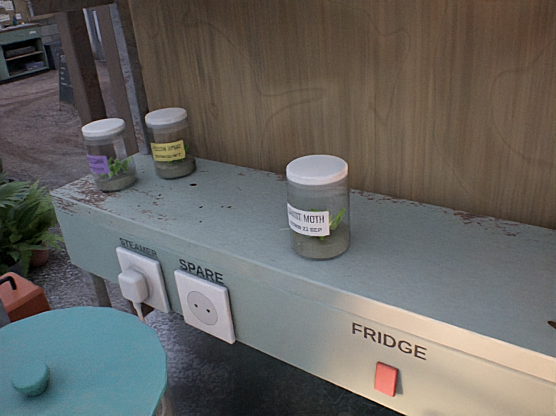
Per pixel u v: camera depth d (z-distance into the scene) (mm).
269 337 575
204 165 805
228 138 840
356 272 501
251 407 759
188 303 632
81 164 4393
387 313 453
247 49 740
